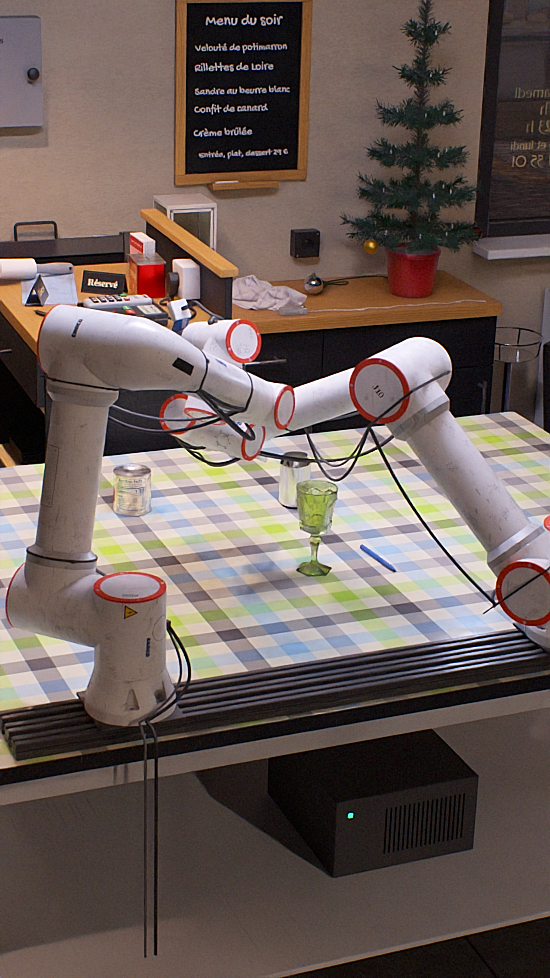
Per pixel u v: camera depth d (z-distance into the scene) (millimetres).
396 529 3746
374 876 3508
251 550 3621
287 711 2970
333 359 5297
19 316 4214
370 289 5509
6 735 2855
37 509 3797
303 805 3601
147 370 2778
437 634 3278
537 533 3013
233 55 5265
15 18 4955
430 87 5207
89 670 3107
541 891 3475
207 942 3292
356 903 3421
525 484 4014
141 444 4208
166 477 3996
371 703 3020
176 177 5327
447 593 3449
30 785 2830
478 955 3665
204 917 3365
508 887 3485
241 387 2988
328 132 5466
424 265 5375
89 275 4426
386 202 5264
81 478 2852
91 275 4425
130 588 2836
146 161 5299
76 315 2829
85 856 3547
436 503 3891
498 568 3022
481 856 3585
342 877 3502
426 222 5480
